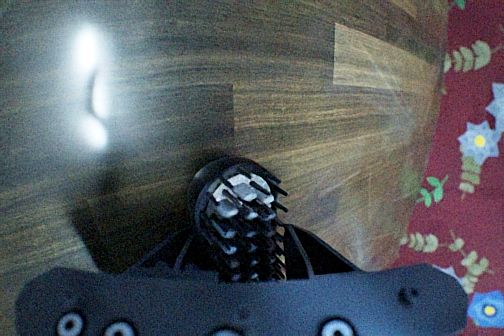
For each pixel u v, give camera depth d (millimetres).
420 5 185
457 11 229
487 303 262
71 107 70
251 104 115
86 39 64
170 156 100
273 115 125
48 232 76
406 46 188
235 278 95
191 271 52
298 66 123
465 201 297
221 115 108
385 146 218
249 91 112
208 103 102
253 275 102
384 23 156
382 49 165
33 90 59
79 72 67
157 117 91
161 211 106
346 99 157
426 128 290
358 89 161
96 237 91
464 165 291
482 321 267
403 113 223
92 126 77
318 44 125
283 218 160
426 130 293
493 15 187
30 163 65
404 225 383
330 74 139
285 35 111
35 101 60
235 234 85
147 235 106
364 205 233
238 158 93
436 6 212
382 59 169
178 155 102
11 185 62
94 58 68
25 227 69
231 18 92
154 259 89
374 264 350
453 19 240
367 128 186
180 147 102
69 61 63
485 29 205
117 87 77
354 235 246
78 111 72
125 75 78
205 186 83
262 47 107
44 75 59
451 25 246
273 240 113
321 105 144
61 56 61
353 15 133
